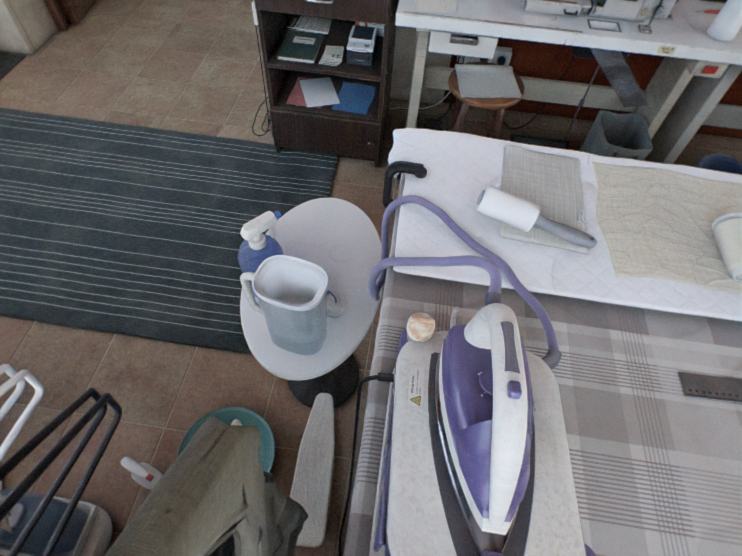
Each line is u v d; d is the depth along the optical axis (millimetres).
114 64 2681
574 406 705
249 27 2975
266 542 469
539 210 830
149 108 2463
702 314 785
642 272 826
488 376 532
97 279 1828
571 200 922
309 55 1928
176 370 1631
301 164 2249
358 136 2115
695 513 625
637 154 1880
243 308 1091
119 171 2176
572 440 675
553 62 2328
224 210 2062
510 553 461
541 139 2187
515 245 854
